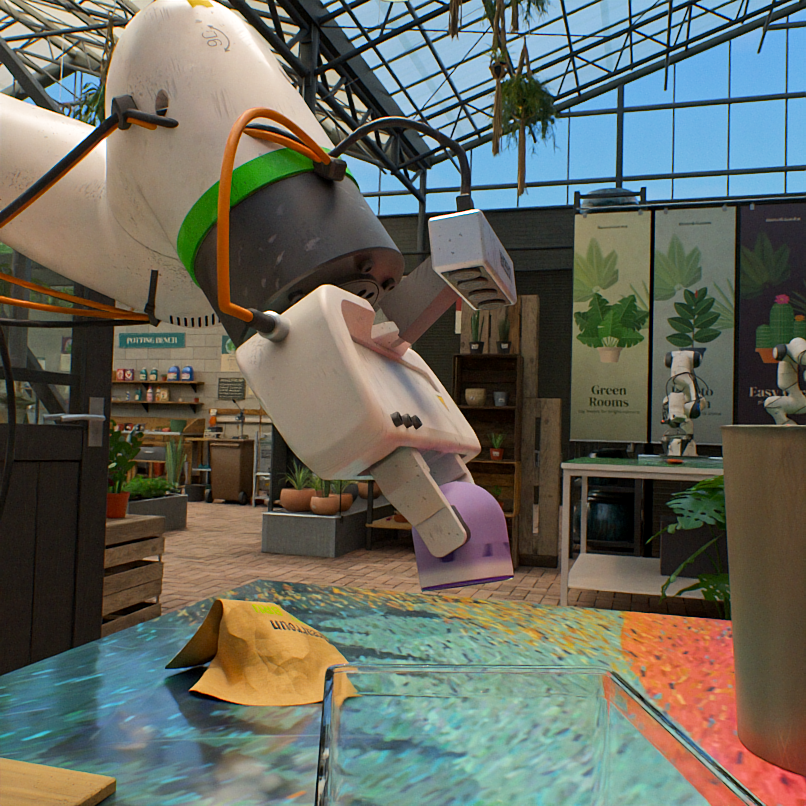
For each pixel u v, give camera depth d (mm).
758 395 6161
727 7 10601
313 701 827
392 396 347
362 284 408
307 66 8013
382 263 409
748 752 728
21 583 2180
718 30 9761
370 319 371
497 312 6272
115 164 449
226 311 284
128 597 3476
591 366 6534
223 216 288
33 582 2205
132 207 464
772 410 4919
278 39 7352
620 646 1084
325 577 5438
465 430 463
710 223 6315
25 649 2186
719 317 6266
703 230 6328
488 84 10724
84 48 12478
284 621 889
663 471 4019
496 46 4893
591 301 6556
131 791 616
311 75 8020
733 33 11082
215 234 391
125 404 13678
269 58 432
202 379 13267
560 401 6156
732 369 6223
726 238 6276
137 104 409
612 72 10105
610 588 4125
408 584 5273
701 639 1135
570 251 11704
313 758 687
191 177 394
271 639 856
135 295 535
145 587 3606
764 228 6199
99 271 526
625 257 6492
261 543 6932
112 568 3803
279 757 688
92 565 2302
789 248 6141
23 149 506
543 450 6124
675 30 10794
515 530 5977
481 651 1039
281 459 7837
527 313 6203
